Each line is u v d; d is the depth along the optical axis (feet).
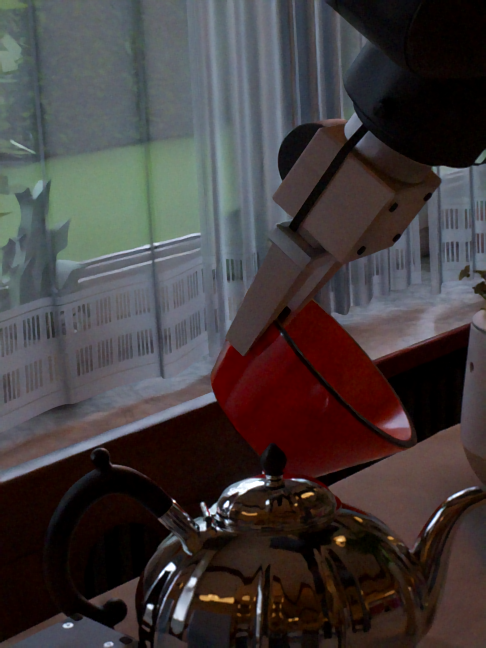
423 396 6.942
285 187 2.429
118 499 3.406
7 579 3.183
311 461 2.635
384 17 1.924
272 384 2.580
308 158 2.391
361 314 7.162
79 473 3.352
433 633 2.635
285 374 2.554
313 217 2.402
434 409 7.074
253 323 2.559
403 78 2.222
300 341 2.949
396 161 2.329
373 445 2.579
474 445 3.236
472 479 3.422
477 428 3.221
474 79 2.181
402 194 2.331
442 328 6.765
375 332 6.776
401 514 3.230
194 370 6.315
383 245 2.492
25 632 2.760
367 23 1.970
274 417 2.597
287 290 2.469
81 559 3.340
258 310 2.538
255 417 2.624
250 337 2.577
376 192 2.319
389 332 6.758
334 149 2.357
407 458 3.604
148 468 3.447
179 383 6.121
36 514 3.267
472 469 3.316
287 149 2.478
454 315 7.008
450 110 2.210
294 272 2.442
